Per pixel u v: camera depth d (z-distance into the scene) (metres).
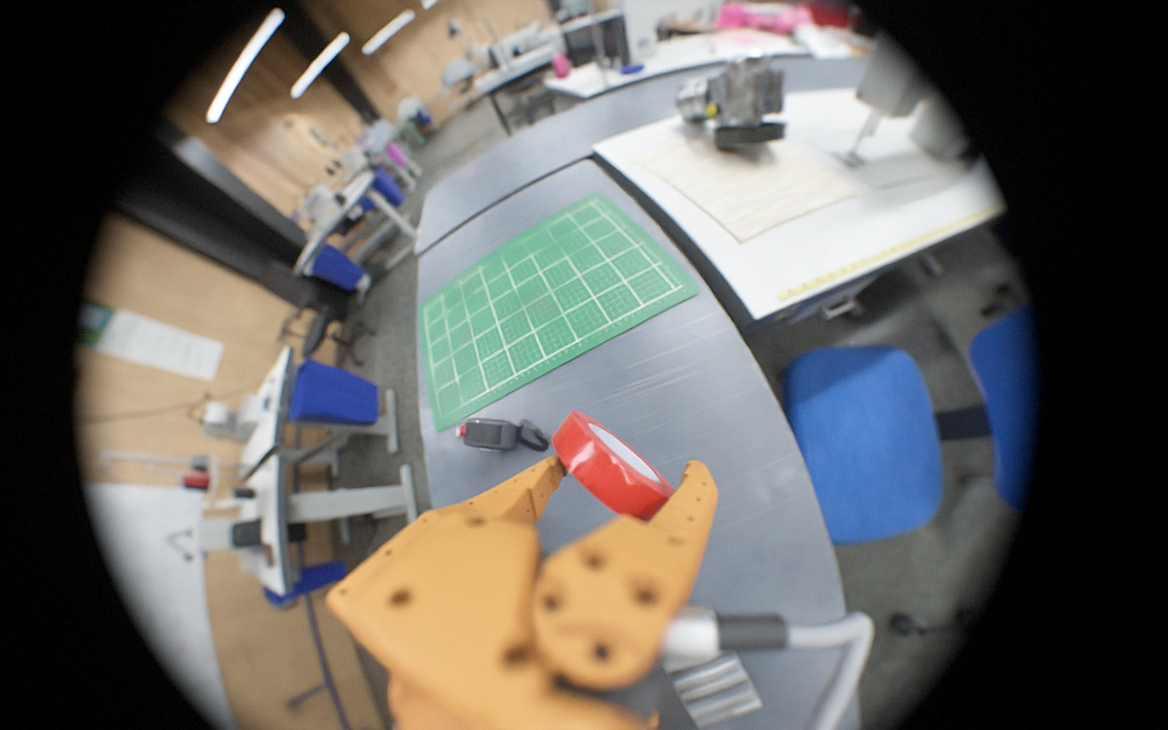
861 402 0.332
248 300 1.288
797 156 0.229
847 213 0.187
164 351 0.634
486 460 0.303
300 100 1.695
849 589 0.454
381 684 0.962
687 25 0.656
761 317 0.212
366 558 1.272
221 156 0.872
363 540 1.320
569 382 0.292
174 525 0.491
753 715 0.109
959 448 0.354
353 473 1.517
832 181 0.200
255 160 1.242
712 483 0.067
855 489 0.300
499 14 2.293
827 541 0.147
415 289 1.794
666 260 0.286
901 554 0.392
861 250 0.174
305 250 1.665
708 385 0.235
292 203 1.767
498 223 0.438
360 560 1.282
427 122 3.698
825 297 0.210
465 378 0.349
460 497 0.303
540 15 2.445
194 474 0.344
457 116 3.668
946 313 0.455
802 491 0.172
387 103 3.315
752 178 0.250
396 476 1.331
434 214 0.575
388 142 2.247
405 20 1.891
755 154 0.257
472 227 0.470
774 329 0.760
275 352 1.487
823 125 0.219
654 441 0.241
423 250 0.526
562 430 0.096
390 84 2.965
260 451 0.725
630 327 0.280
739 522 0.189
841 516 0.298
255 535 0.531
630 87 0.484
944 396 0.429
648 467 0.109
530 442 0.287
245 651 0.505
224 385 1.026
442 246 0.493
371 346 1.836
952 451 0.371
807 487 0.171
